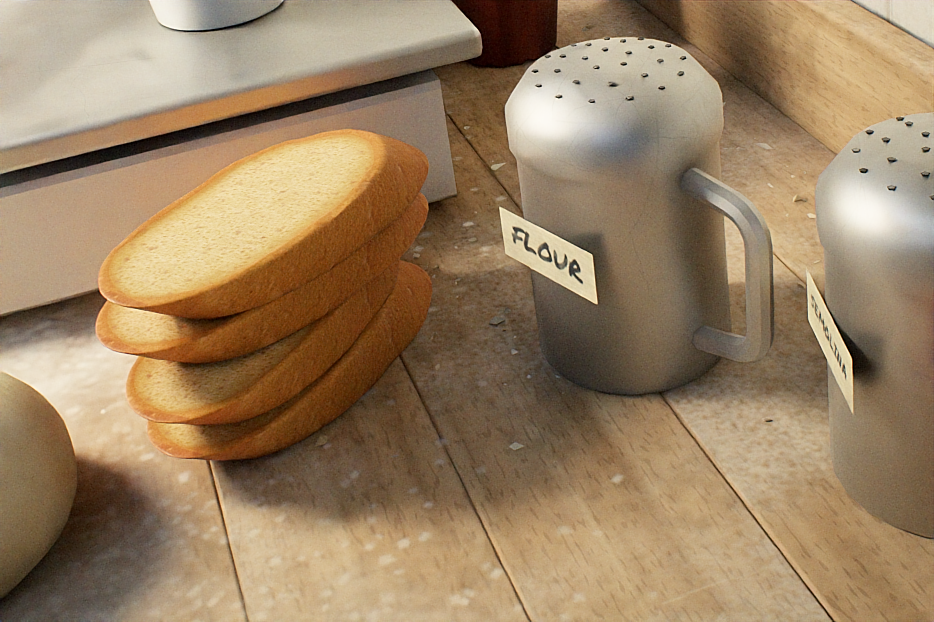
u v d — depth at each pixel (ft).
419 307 1.901
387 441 1.691
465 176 2.259
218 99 1.964
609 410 1.688
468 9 2.572
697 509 1.519
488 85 2.556
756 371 1.717
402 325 1.849
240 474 1.673
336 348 1.720
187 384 1.617
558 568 1.469
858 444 1.451
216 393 1.597
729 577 1.427
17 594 1.541
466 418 1.710
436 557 1.507
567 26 2.751
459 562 1.496
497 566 1.483
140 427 1.781
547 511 1.547
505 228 1.732
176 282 1.564
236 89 1.970
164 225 1.682
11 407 1.570
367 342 1.772
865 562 1.421
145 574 1.543
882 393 1.395
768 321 1.582
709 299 1.690
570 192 1.612
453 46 2.035
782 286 1.870
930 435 1.381
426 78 2.086
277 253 1.600
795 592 1.398
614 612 1.406
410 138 2.086
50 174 1.965
